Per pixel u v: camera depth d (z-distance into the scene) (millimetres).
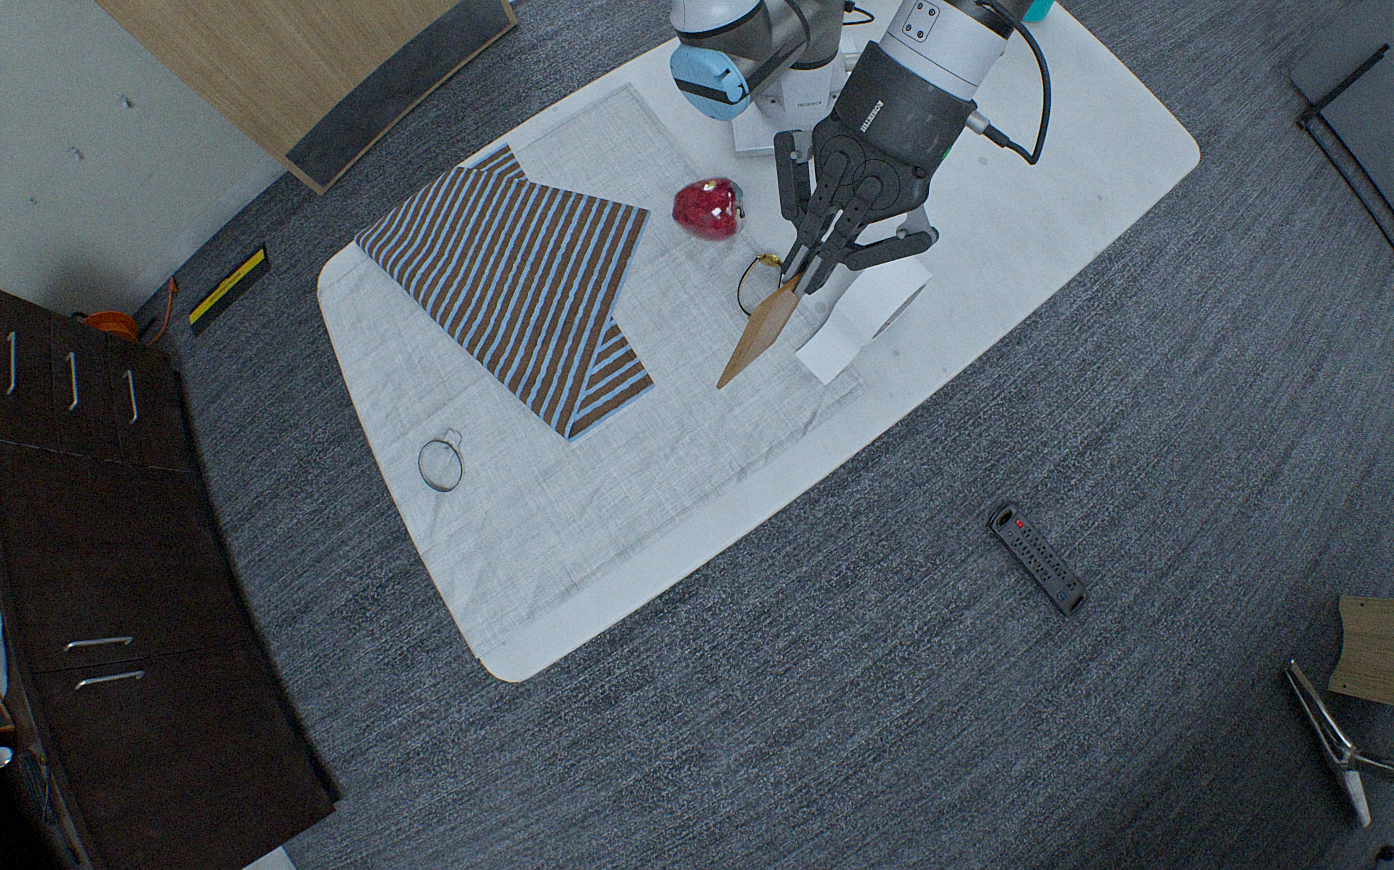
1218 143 1621
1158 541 1246
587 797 1057
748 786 1080
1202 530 1252
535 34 1675
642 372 603
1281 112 1695
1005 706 1136
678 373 605
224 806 663
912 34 269
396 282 631
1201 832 998
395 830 987
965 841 1034
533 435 582
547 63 1635
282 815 780
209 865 534
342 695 1087
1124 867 985
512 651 516
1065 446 1318
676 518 562
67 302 1104
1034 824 1041
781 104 660
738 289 617
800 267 386
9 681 385
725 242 650
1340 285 1479
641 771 1084
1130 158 705
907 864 1018
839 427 593
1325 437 1323
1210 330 1416
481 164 679
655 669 1157
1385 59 1314
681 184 672
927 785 1081
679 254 645
